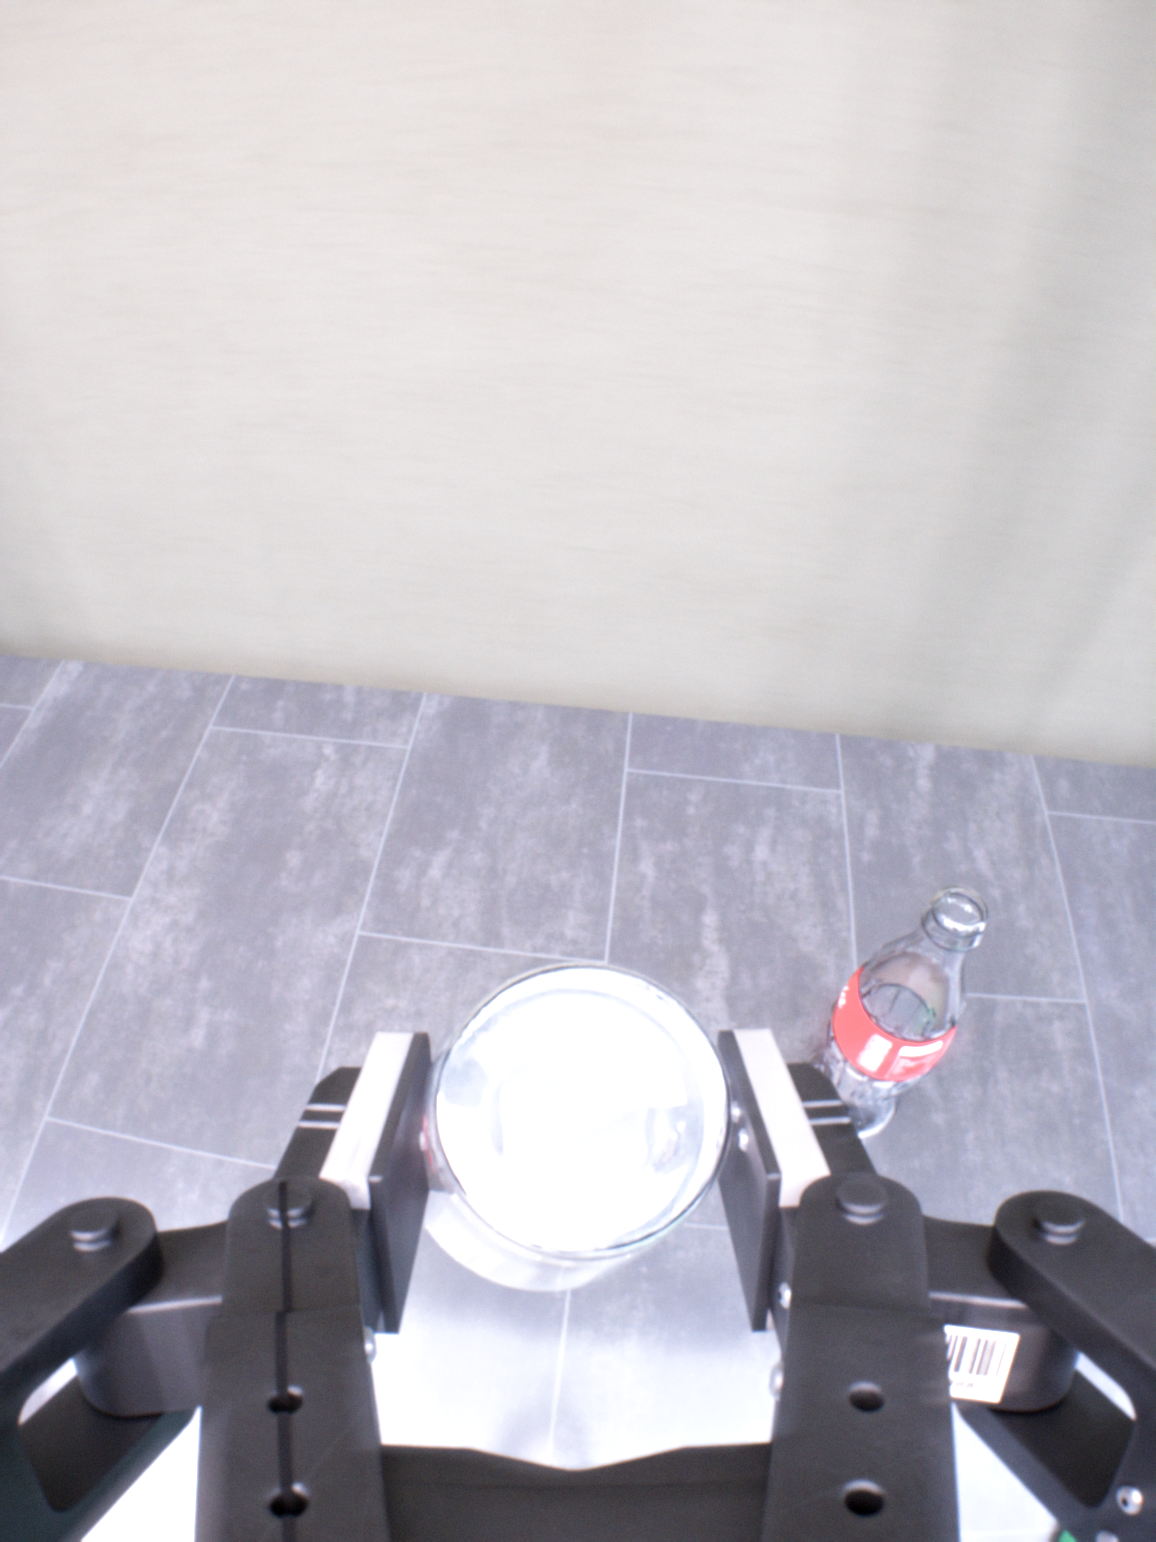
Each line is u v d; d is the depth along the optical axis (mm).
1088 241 427
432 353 528
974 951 526
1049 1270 76
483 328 513
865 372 504
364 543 635
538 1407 374
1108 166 396
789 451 548
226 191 463
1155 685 638
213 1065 476
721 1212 433
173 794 592
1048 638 622
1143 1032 489
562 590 647
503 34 395
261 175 456
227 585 675
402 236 477
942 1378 60
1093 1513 66
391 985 510
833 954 526
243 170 454
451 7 387
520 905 545
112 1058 475
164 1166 439
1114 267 434
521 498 596
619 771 611
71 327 530
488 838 575
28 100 425
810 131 413
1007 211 424
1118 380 480
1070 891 552
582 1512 56
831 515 577
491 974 516
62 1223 84
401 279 495
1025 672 647
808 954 526
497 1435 365
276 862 561
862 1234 84
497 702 648
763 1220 97
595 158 436
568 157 438
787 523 585
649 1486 59
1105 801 599
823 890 554
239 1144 449
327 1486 52
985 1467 349
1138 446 507
